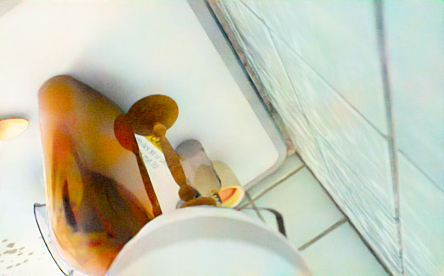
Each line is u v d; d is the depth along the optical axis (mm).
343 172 290
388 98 125
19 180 372
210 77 388
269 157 541
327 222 505
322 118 233
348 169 263
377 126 145
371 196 246
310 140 348
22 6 266
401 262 325
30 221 418
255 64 369
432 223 159
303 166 570
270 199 560
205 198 293
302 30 155
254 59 351
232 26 345
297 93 259
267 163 550
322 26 130
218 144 469
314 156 403
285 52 211
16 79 300
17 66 293
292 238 513
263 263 87
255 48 303
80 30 295
